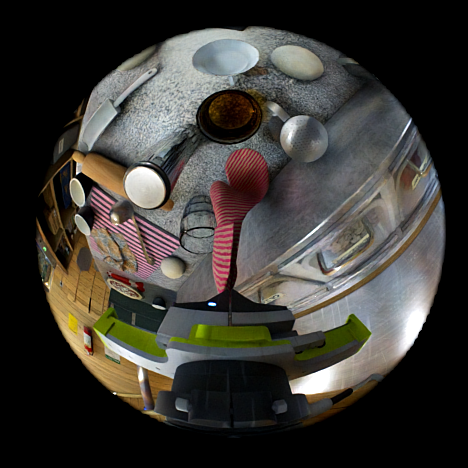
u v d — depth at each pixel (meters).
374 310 0.218
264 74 0.143
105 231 0.372
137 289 0.770
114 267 0.580
